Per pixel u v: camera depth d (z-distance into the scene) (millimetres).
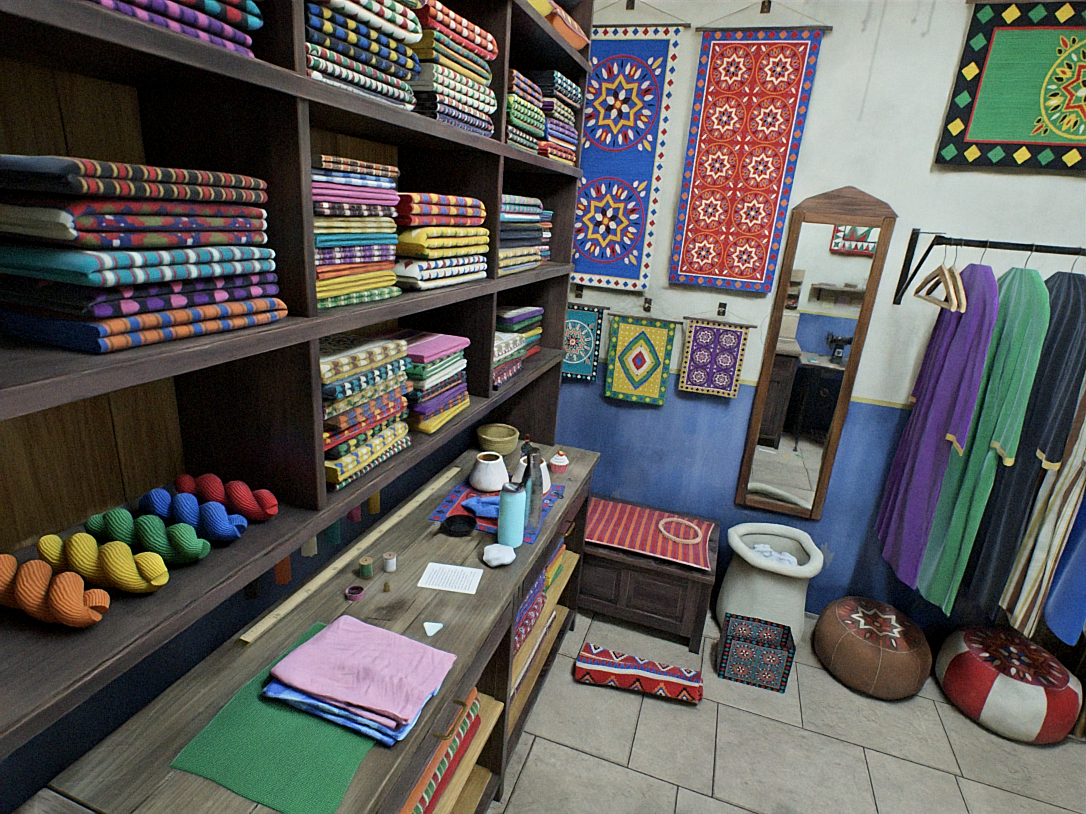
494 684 1706
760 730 2169
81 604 673
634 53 2375
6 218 599
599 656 2362
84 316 638
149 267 642
